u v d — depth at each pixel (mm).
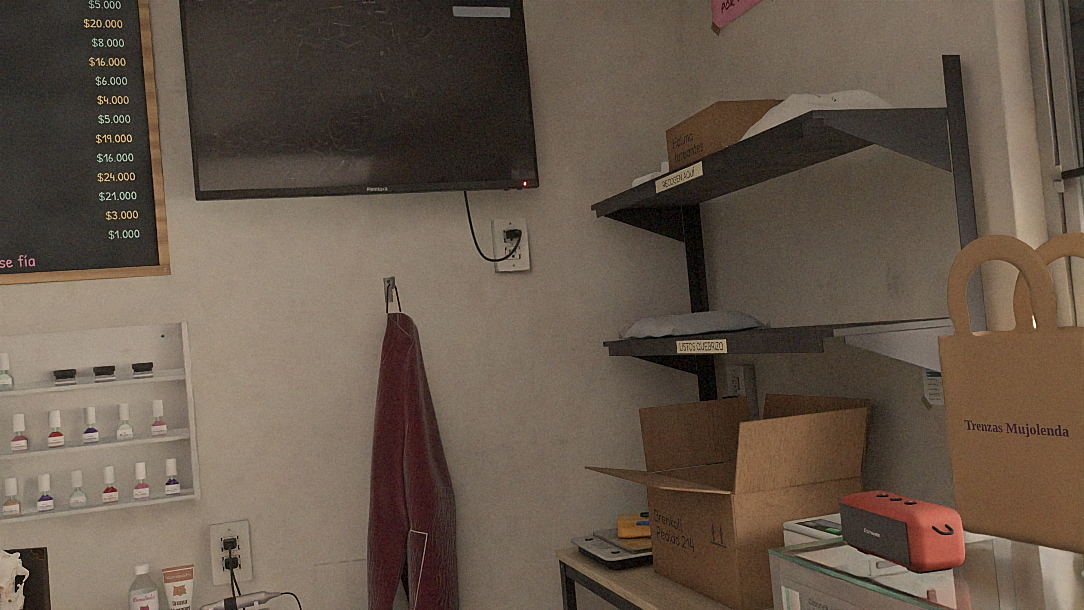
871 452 1850
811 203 1973
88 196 2006
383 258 2189
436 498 2085
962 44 1555
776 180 2089
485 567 2220
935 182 1634
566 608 2212
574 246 2329
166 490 1981
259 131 2034
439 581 2063
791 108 1580
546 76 2332
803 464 1676
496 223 2239
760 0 2095
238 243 2097
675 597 1769
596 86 2370
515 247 2147
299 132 2059
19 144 1974
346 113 2091
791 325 2075
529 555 2253
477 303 2249
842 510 1258
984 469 1276
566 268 2320
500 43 2205
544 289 2300
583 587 2288
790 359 2088
